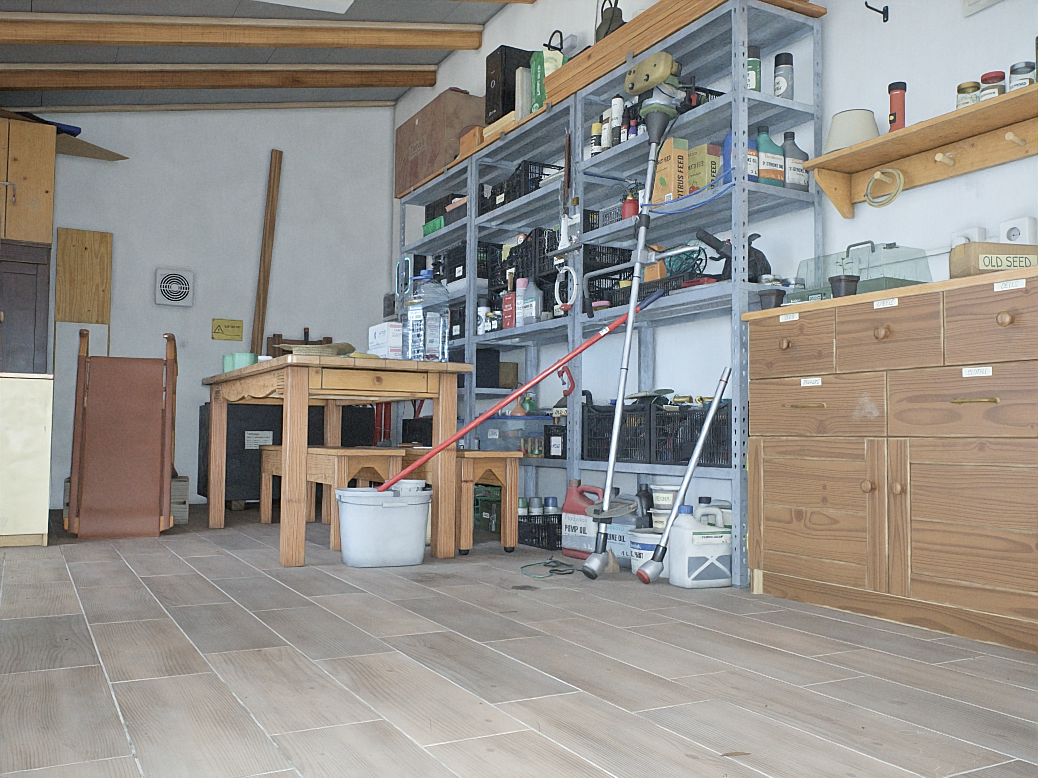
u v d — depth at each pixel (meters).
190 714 1.565
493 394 5.079
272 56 5.610
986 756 1.401
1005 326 2.122
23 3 4.365
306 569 3.256
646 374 4.039
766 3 3.101
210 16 4.870
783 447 2.723
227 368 4.447
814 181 3.175
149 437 4.377
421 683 1.777
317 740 1.439
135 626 2.267
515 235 5.160
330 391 3.406
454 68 6.049
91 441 4.279
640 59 3.524
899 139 2.723
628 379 4.202
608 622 2.383
